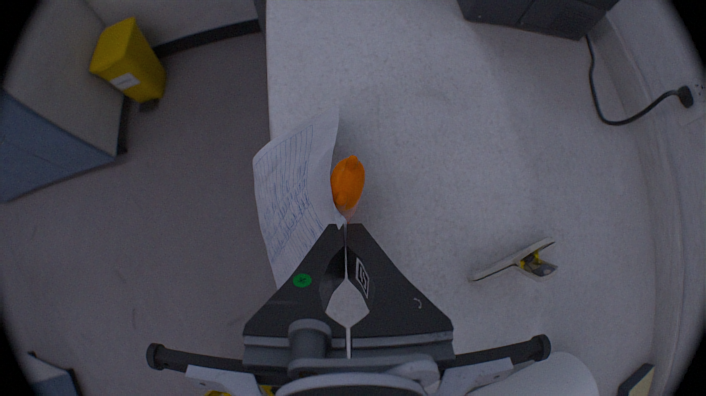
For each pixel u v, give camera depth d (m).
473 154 0.302
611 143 0.323
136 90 1.057
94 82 0.860
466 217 0.290
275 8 0.322
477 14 0.318
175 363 0.100
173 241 1.106
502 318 0.274
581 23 0.303
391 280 0.138
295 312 0.121
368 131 0.299
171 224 1.118
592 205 0.303
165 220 1.118
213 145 1.186
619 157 0.321
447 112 0.309
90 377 0.932
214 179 1.162
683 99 0.195
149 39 1.090
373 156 0.295
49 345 0.919
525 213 0.295
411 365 0.087
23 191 0.949
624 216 0.305
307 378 0.083
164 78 1.209
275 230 0.271
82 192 1.104
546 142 0.312
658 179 0.287
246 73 1.253
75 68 0.715
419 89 0.311
